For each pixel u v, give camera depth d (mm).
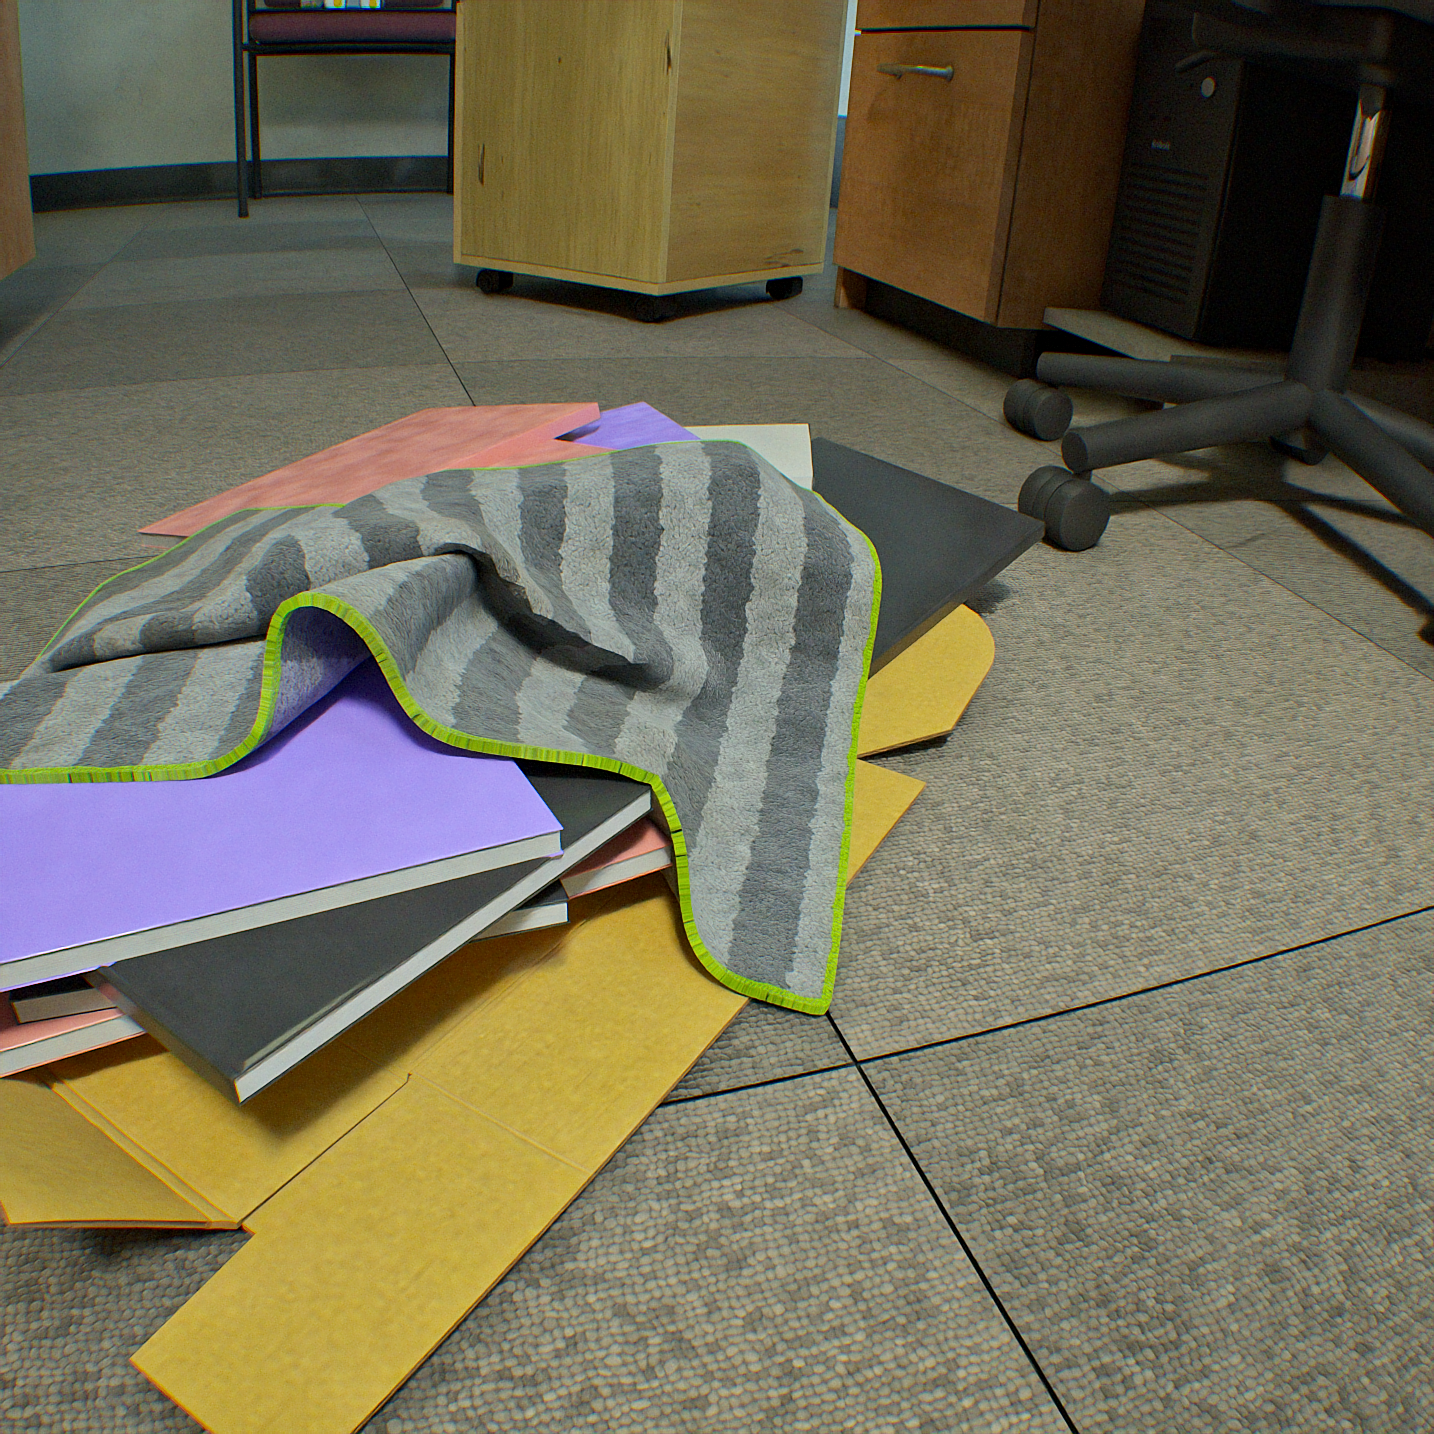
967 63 1199
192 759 356
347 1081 338
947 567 628
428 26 2344
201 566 540
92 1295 270
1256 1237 314
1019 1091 365
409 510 485
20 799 337
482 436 657
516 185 1414
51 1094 309
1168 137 1106
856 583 545
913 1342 284
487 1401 261
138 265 1791
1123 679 634
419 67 2876
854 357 1330
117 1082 323
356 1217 295
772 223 1501
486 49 1356
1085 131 1175
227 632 419
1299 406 847
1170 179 1116
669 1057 361
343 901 317
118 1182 272
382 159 2967
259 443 908
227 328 1316
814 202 1565
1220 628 711
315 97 2826
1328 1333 284
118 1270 278
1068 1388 272
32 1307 264
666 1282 296
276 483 665
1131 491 955
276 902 306
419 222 2355
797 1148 340
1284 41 687
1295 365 857
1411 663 693
